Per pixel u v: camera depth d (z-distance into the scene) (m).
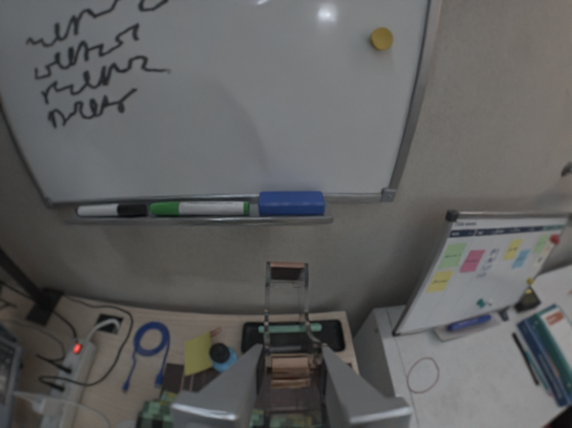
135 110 0.195
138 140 0.217
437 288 0.327
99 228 0.307
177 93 0.192
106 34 0.137
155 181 0.253
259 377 0.104
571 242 0.541
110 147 0.215
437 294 0.339
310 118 0.225
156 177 0.250
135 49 0.155
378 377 0.391
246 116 0.218
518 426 0.202
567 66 0.169
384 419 0.058
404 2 0.149
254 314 0.510
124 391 0.269
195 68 0.180
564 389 0.204
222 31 0.161
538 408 0.214
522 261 0.327
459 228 0.271
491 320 0.395
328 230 0.346
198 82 0.189
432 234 0.378
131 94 0.183
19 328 0.282
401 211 0.334
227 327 0.421
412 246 0.393
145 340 0.367
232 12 0.151
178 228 0.321
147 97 0.189
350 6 0.154
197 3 0.140
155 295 0.443
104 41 0.141
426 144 0.263
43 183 0.224
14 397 0.130
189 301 0.460
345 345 0.386
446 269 0.309
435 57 0.192
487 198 0.334
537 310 0.408
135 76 0.172
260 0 0.147
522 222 0.277
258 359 0.115
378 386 0.383
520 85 0.203
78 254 0.345
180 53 0.168
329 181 0.277
